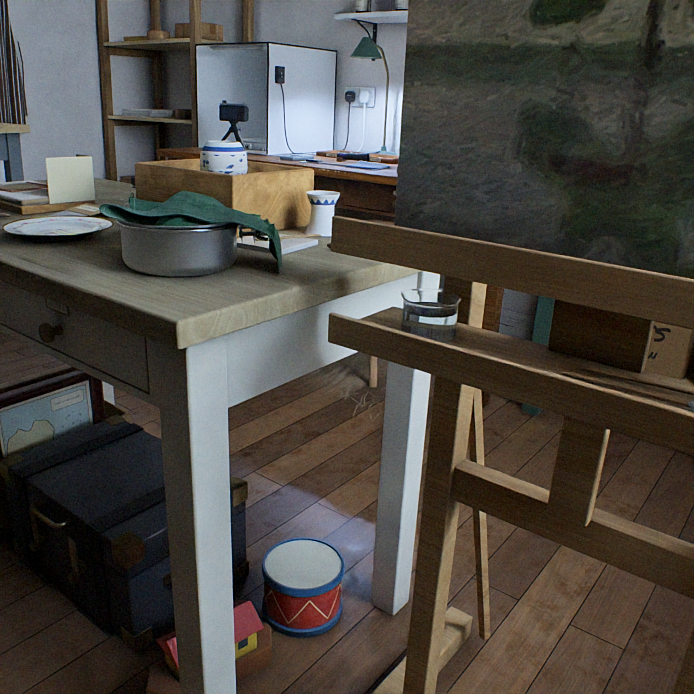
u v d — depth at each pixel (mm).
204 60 3035
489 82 664
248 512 1686
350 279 892
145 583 1213
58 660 1207
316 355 941
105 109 3627
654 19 558
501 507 842
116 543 1168
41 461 1406
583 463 736
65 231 1045
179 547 848
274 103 2836
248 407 2255
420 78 710
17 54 3232
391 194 2339
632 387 624
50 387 1565
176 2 3668
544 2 611
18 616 1304
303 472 1879
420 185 743
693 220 581
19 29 3207
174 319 678
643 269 619
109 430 1563
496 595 1432
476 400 909
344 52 3081
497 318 2230
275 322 853
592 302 601
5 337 2779
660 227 600
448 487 880
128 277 822
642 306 574
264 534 1603
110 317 746
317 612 1286
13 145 2782
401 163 751
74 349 907
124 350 828
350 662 1242
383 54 2813
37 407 1566
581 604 1412
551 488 769
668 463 2005
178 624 904
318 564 1331
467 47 668
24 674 1171
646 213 604
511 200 682
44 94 3396
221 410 798
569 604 1411
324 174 2442
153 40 3252
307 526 1641
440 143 715
